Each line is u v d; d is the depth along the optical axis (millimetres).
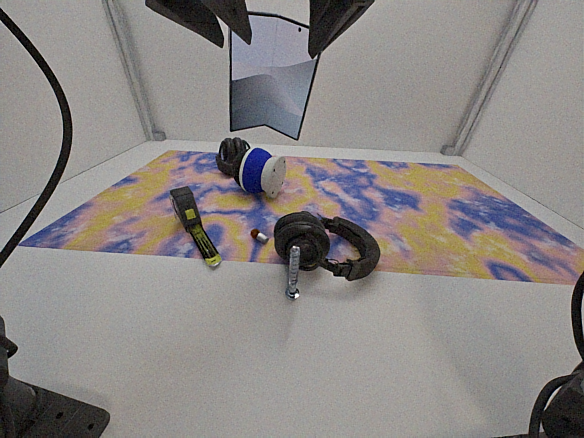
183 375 280
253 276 412
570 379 184
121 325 330
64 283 388
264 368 289
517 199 685
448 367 296
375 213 597
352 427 244
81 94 737
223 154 802
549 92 663
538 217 604
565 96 622
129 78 919
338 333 329
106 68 824
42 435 225
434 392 273
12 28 143
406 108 945
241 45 296
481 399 268
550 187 645
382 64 865
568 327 347
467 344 321
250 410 254
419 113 953
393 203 643
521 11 727
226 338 319
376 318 350
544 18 690
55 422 233
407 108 945
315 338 322
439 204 645
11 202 573
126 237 490
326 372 287
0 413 196
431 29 797
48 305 353
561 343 326
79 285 385
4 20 140
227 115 1012
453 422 250
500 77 832
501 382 283
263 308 359
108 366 286
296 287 394
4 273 402
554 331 341
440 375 288
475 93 895
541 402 184
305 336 324
